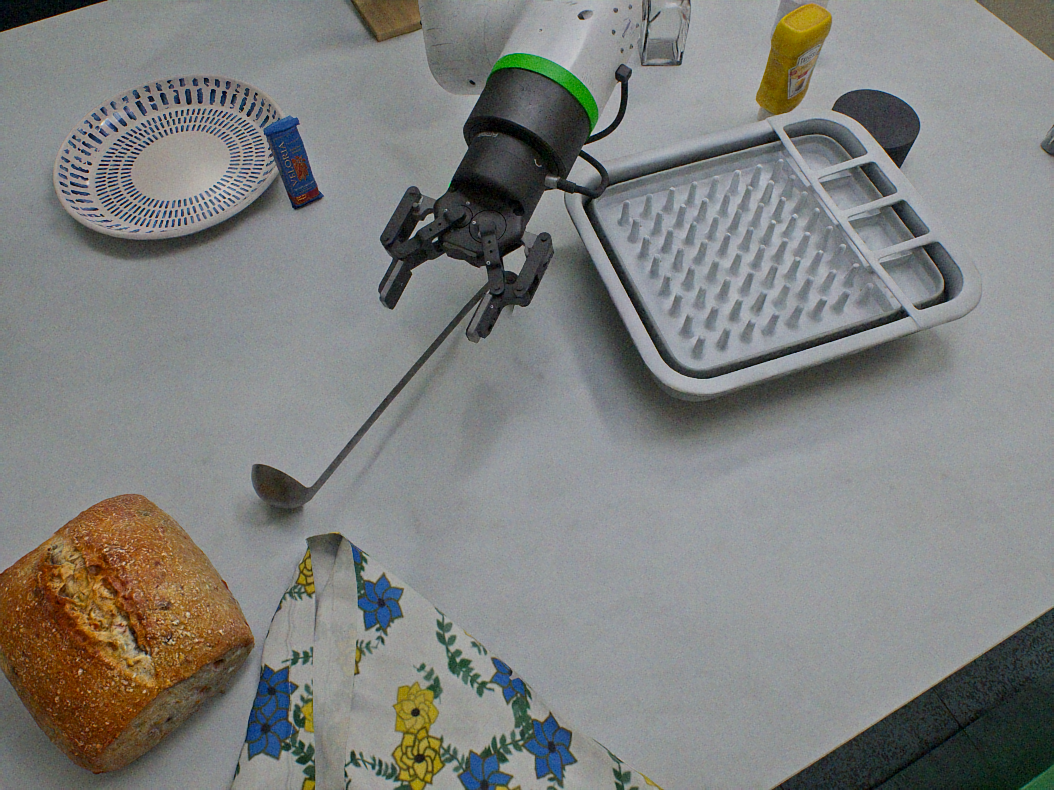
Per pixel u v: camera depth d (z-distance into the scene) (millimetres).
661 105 1009
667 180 867
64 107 1009
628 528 716
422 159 957
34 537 710
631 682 647
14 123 994
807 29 859
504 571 695
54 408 779
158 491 734
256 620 673
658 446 759
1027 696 1160
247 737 612
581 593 686
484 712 633
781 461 751
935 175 947
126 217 897
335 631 660
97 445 758
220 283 860
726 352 768
